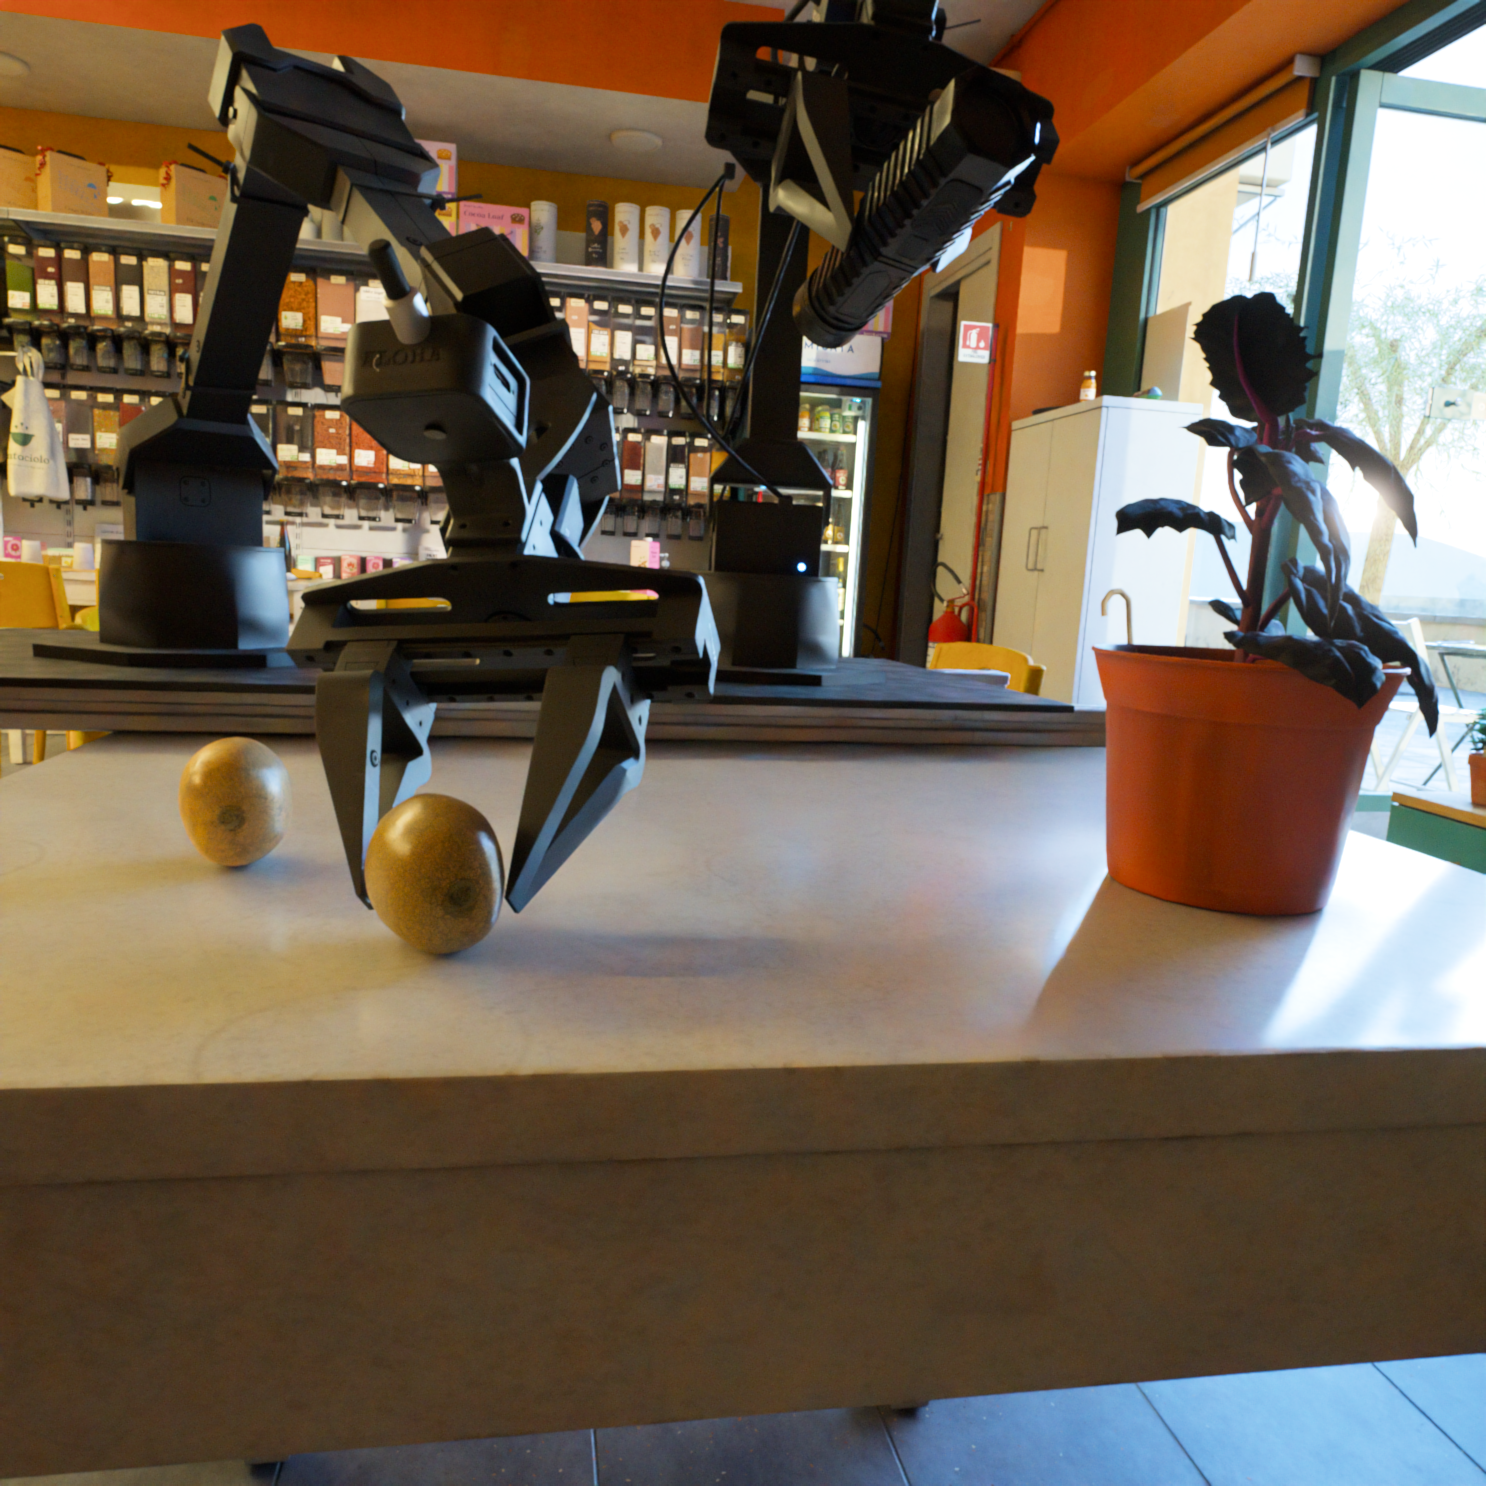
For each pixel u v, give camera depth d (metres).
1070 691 4.044
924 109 0.480
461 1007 0.306
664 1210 0.288
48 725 0.693
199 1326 0.271
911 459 5.743
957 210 0.395
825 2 0.512
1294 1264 0.326
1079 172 4.428
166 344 4.681
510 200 5.351
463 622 0.412
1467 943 0.416
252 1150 0.261
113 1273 0.265
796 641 0.897
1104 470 3.901
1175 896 0.446
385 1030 0.289
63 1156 0.254
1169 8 3.490
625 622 0.382
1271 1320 0.328
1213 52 3.390
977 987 0.343
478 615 0.408
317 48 4.210
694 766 0.697
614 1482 1.085
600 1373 0.292
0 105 4.916
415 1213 0.276
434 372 0.330
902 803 0.618
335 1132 0.264
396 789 0.388
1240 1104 0.307
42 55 4.376
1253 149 3.698
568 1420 0.293
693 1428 1.158
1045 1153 0.305
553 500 0.433
